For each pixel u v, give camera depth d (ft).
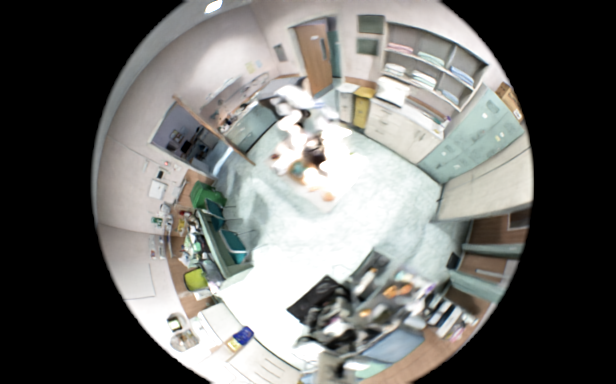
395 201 4.902
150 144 2.229
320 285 4.239
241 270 4.254
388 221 4.672
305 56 5.054
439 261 2.879
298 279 4.568
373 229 4.742
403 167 5.364
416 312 0.937
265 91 4.882
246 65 4.677
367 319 1.510
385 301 1.648
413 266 3.400
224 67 3.703
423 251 3.504
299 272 4.712
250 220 6.343
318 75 7.136
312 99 2.083
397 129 4.272
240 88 5.695
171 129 5.890
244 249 4.269
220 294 4.600
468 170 2.089
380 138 5.639
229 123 6.095
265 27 2.786
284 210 6.100
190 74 2.337
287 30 2.906
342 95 5.135
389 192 5.143
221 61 3.243
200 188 5.122
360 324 1.835
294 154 4.145
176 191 5.094
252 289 4.627
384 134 5.178
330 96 9.150
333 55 7.913
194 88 3.140
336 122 7.590
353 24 1.694
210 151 11.361
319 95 8.947
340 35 2.469
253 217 6.369
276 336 2.960
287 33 3.125
